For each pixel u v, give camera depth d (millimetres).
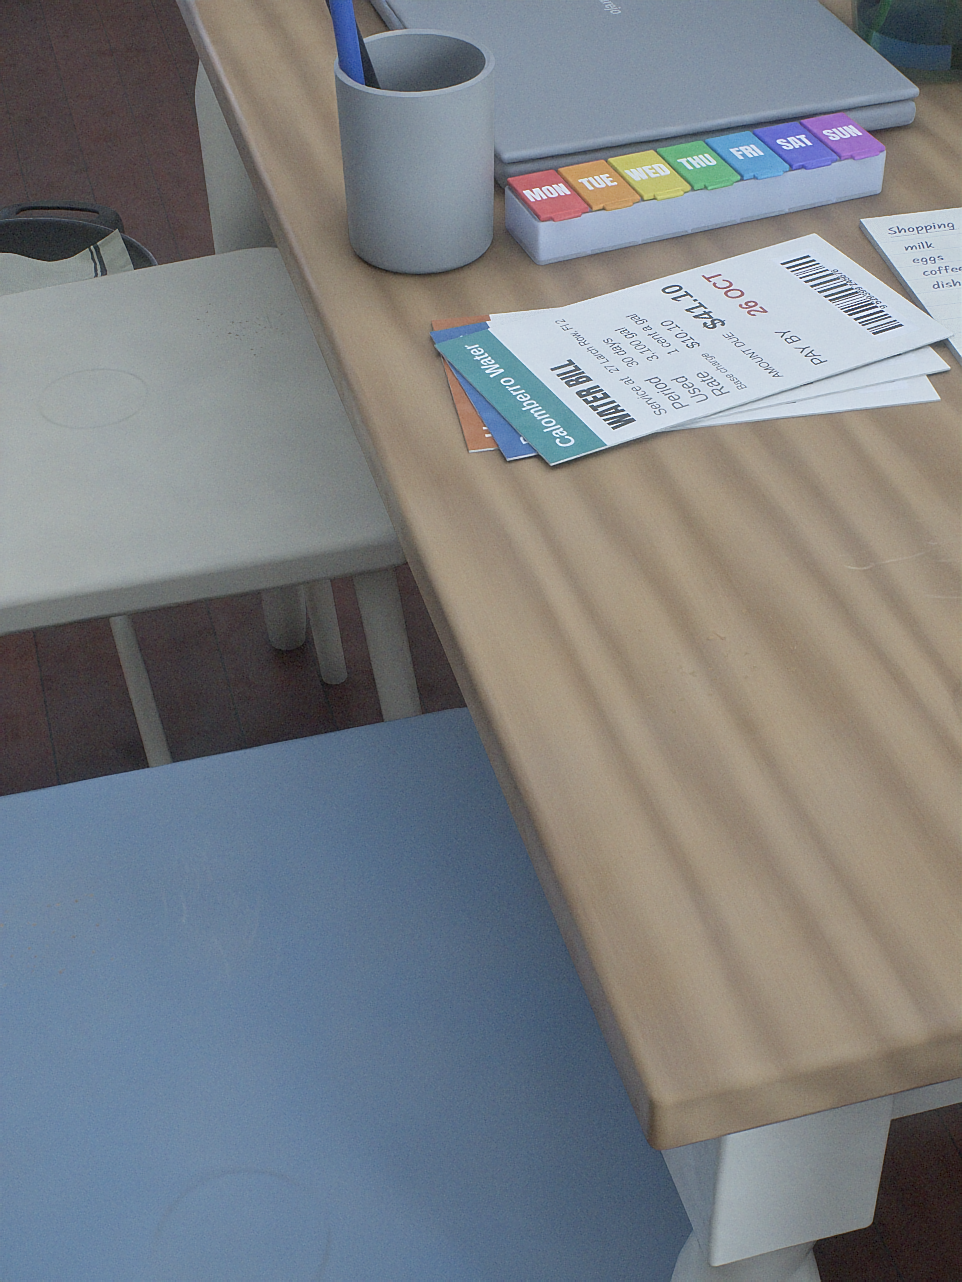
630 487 801
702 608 741
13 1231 890
